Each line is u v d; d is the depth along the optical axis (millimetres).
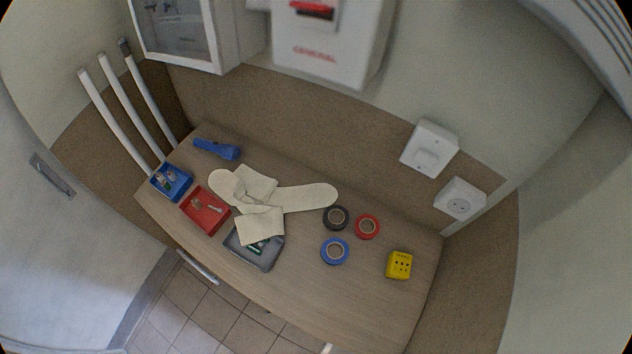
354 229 512
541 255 171
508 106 217
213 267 451
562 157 178
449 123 301
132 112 497
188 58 306
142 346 846
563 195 162
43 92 197
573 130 152
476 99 244
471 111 263
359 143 446
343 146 477
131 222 695
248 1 245
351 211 549
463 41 196
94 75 338
